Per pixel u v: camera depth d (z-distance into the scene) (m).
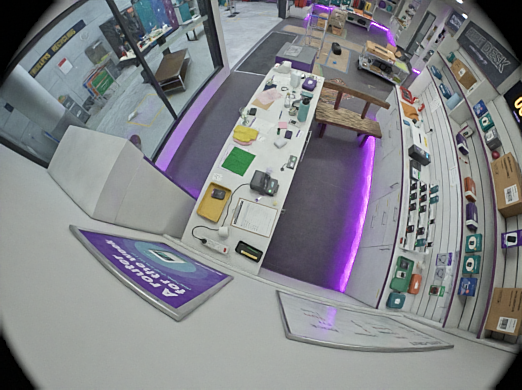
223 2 4.429
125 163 0.680
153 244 0.772
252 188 1.390
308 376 0.224
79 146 0.655
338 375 0.233
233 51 3.242
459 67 0.693
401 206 1.394
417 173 1.428
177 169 2.472
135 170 0.765
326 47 3.336
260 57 3.140
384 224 1.633
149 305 0.281
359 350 0.359
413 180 1.452
